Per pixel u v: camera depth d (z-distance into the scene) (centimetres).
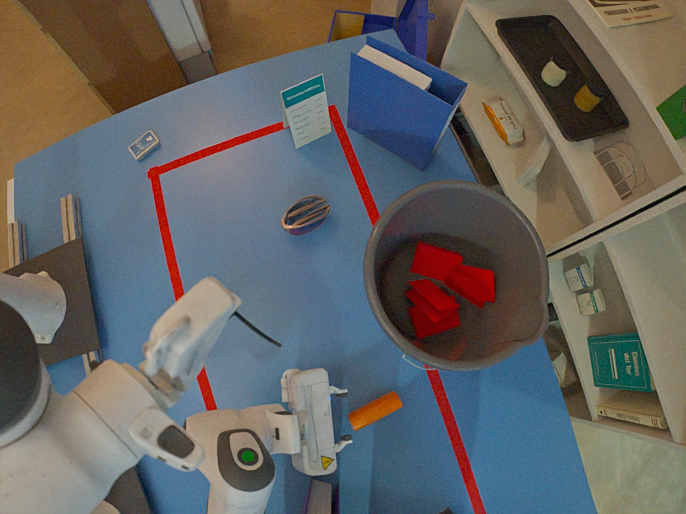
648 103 57.2
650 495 136.3
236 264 89.0
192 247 89.9
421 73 70.9
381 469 78.1
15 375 18.8
